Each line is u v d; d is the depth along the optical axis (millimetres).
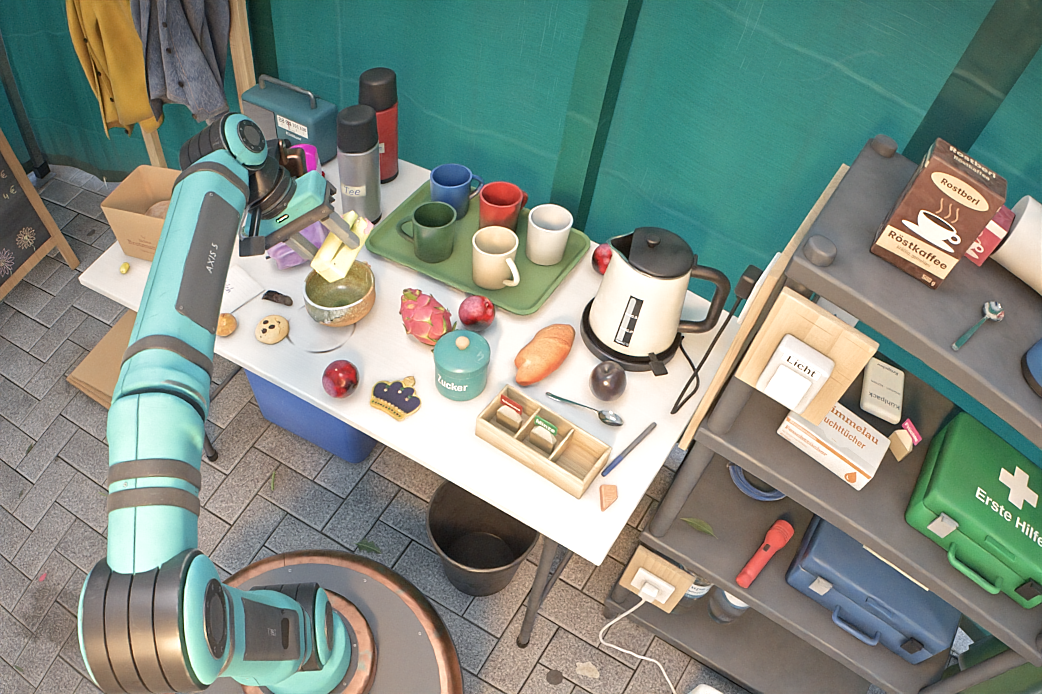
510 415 1157
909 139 984
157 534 548
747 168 1198
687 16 975
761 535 1527
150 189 1139
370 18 1193
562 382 1243
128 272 1172
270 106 1175
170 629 535
